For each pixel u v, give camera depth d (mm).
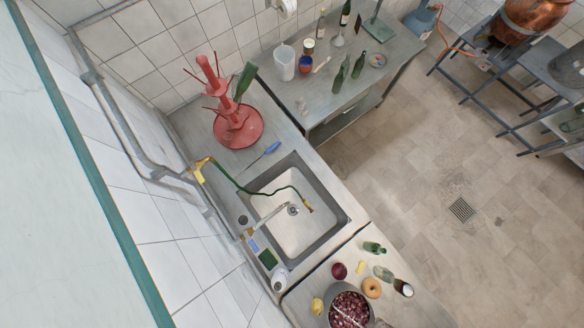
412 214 2033
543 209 2040
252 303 754
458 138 2263
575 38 1944
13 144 338
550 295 1827
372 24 1601
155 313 364
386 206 2056
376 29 1590
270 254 1096
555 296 1824
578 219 2012
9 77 423
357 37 1584
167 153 986
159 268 445
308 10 1424
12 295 227
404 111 2362
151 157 787
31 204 304
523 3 1581
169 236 556
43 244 285
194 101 1408
